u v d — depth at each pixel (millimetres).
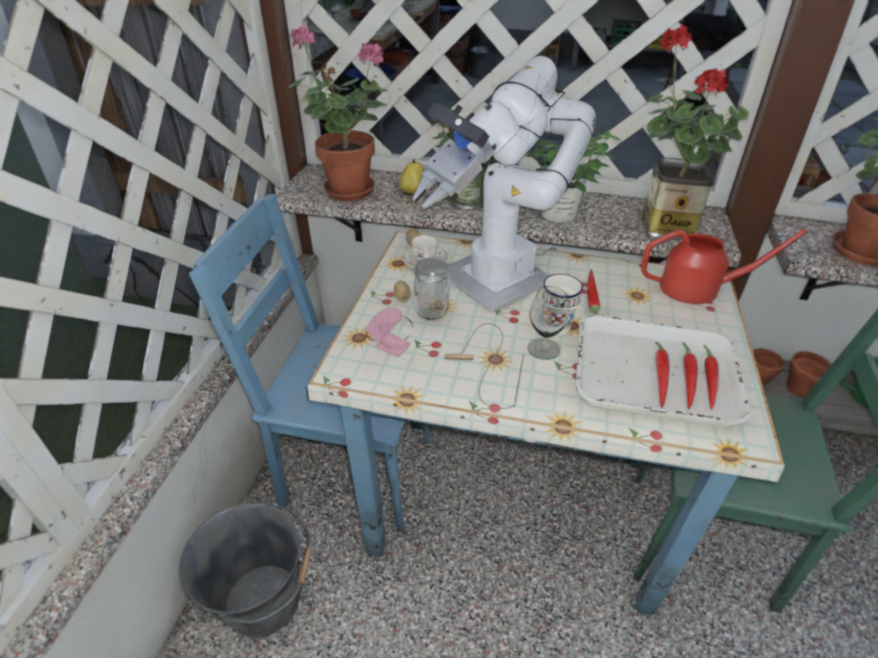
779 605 1438
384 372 1136
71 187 1006
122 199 2389
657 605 1430
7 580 974
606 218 1548
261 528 1489
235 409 1611
